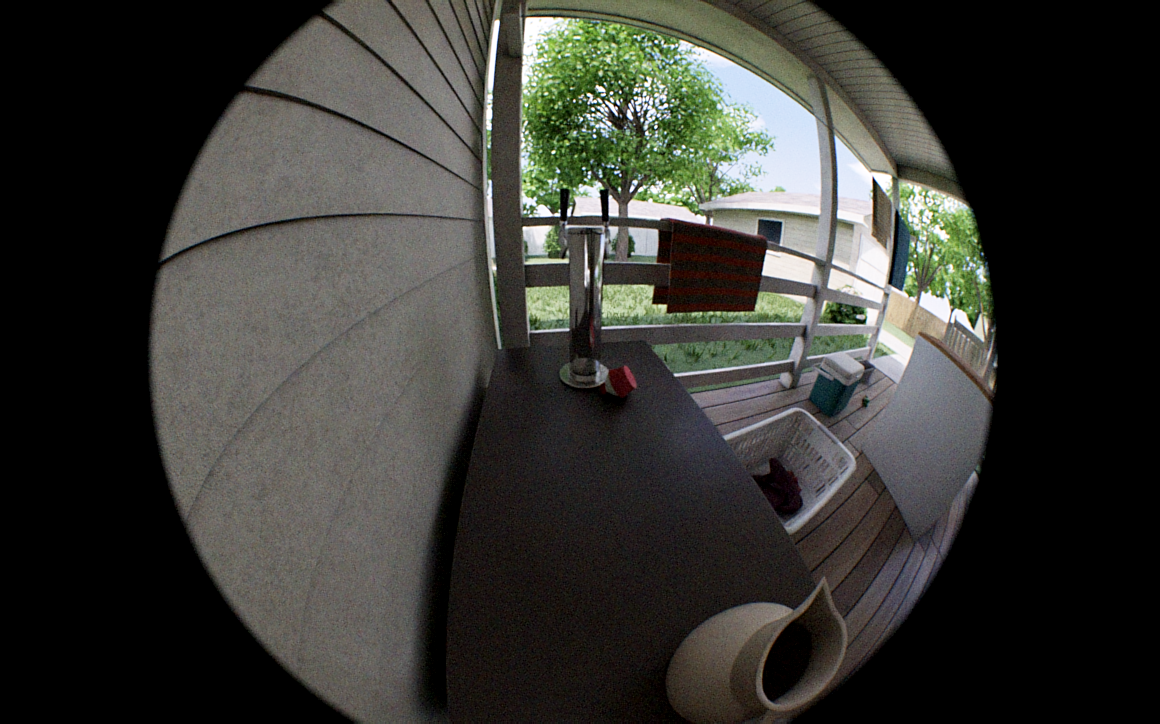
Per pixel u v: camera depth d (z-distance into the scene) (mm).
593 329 551
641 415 506
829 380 1070
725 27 425
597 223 804
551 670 123
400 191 260
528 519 308
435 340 420
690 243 842
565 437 456
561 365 691
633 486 357
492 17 342
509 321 926
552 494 348
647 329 1060
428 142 305
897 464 447
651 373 650
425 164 322
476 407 672
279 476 81
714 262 885
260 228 65
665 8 427
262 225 66
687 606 182
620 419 498
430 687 86
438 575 266
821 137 616
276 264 90
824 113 480
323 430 143
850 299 1158
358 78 86
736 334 1138
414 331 343
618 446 434
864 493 537
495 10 327
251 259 64
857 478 628
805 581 149
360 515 162
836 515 532
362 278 210
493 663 124
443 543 321
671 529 284
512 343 969
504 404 541
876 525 362
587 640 159
